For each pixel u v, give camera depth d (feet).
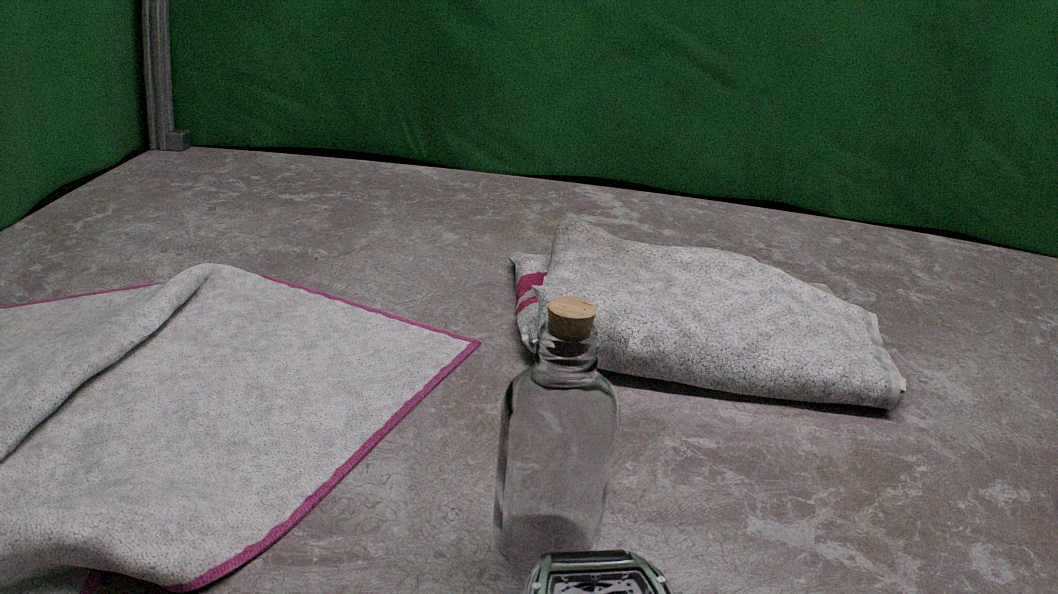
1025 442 1.157
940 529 0.966
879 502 1.023
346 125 2.329
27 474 0.924
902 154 2.025
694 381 1.245
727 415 1.212
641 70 2.107
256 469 1.003
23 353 1.144
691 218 2.015
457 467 1.060
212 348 1.270
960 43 1.867
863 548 0.937
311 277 1.557
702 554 0.929
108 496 0.829
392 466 1.050
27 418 0.983
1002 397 1.290
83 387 1.126
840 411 1.234
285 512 0.935
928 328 1.532
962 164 2.035
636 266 1.431
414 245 1.734
